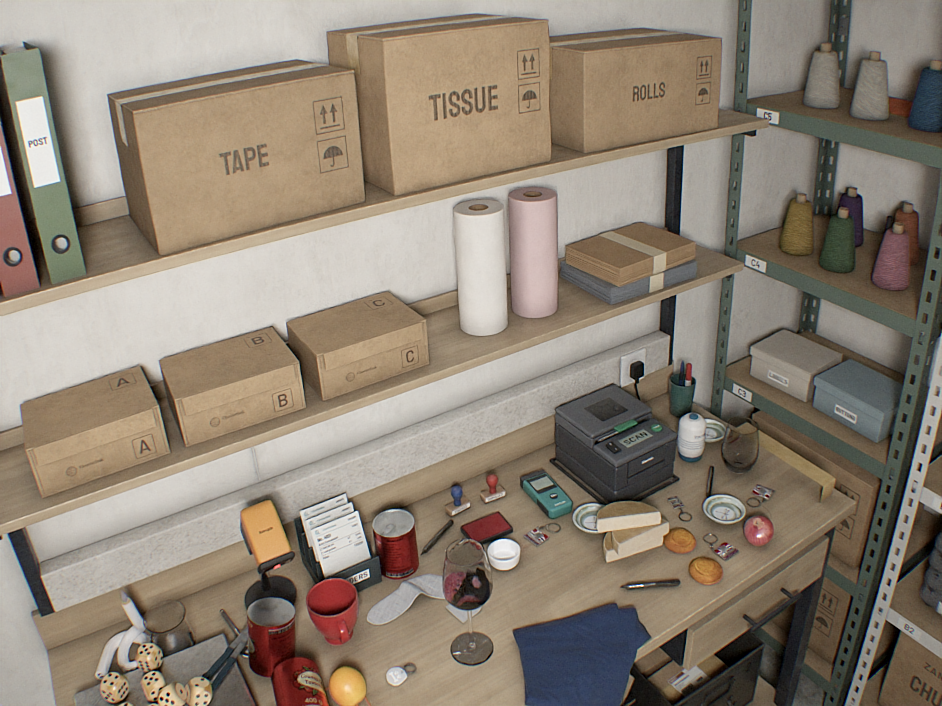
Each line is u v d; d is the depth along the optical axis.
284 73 1.192
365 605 1.554
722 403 2.426
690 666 1.585
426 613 1.529
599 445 1.783
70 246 1.019
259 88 1.091
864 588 1.989
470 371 1.829
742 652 2.073
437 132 1.270
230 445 1.282
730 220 2.102
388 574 1.615
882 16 1.988
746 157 2.109
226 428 1.307
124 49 1.203
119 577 1.455
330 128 1.173
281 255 1.481
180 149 1.054
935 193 1.999
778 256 2.049
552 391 1.926
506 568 1.618
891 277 1.819
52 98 1.167
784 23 2.022
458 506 1.793
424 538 1.728
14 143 1.156
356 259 1.572
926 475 1.801
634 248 1.755
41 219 0.985
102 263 1.079
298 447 1.643
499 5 1.550
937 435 1.942
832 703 2.182
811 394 2.130
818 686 2.333
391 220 1.586
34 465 1.138
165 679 1.329
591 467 1.815
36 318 1.265
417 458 1.765
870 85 1.735
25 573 1.358
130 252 1.112
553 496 1.786
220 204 1.114
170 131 1.037
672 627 1.461
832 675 2.159
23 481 1.202
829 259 1.938
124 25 1.190
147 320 1.378
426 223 1.633
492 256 1.522
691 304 2.182
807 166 2.276
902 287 1.823
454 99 1.266
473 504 1.825
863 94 1.751
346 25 1.396
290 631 1.377
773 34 2.012
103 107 1.216
